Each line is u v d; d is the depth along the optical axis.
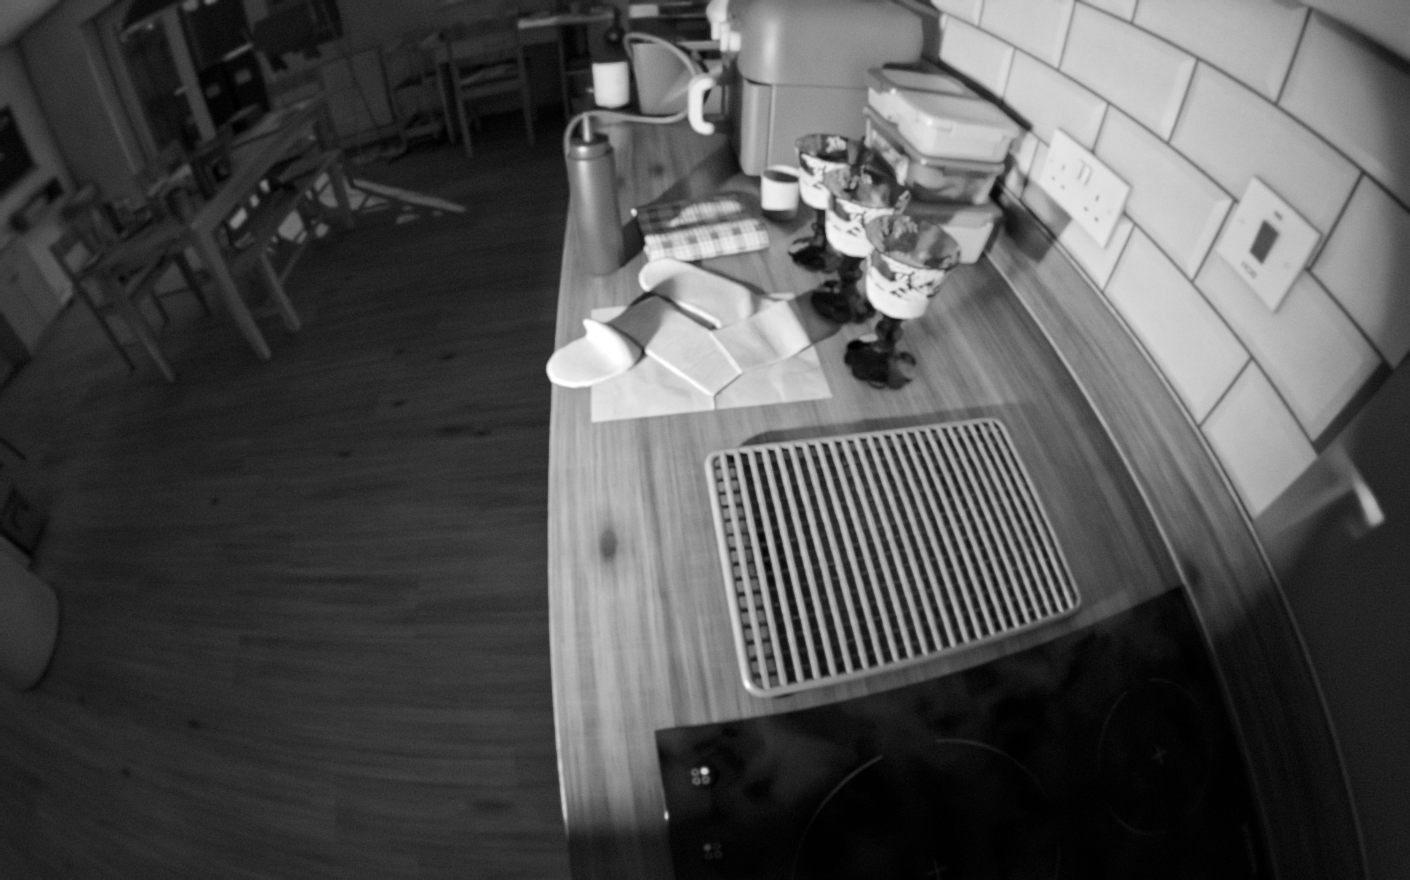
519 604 1.342
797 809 0.329
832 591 0.427
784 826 0.321
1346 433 0.242
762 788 0.340
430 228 2.479
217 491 1.483
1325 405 0.262
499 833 0.967
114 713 0.898
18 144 1.625
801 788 0.339
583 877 0.294
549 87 3.456
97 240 2.778
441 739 1.097
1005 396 0.582
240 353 1.938
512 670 1.230
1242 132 0.293
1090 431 0.552
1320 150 0.219
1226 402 0.380
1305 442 0.288
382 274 2.246
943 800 0.325
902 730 0.364
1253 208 0.302
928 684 0.386
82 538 1.262
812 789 0.338
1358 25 0.126
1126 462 0.522
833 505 0.481
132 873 0.597
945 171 0.620
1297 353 0.288
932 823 0.315
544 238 2.371
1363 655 0.203
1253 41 0.242
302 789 0.942
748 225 0.722
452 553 1.421
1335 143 0.203
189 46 3.548
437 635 1.269
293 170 2.169
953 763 0.343
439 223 2.505
